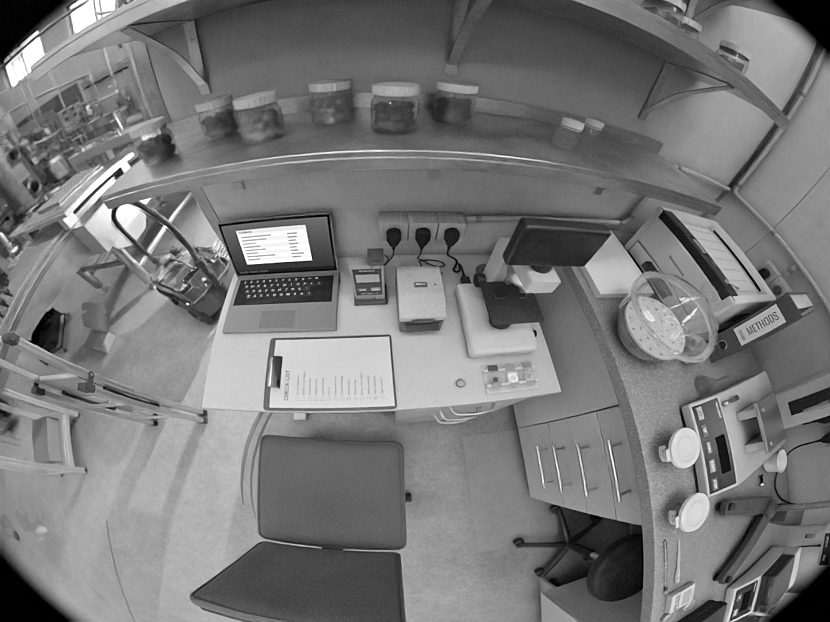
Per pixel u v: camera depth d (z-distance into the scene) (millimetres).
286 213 715
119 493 800
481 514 1036
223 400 614
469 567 861
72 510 587
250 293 790
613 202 748
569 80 399
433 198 727
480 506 1060
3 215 1287
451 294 857
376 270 685
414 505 1054
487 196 730
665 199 409
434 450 1219
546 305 942
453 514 1034
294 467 745
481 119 454
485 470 1169
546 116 490
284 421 1236
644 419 483
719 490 322
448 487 1115
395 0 242
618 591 409
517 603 709
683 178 457
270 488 694
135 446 999
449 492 1100
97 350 1254
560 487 713
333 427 1247
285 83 381
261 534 602
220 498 950
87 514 623
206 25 206
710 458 377
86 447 891
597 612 396
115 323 1412
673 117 433
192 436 1112
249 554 456
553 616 502
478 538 959
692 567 238
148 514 784
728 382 536
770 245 516
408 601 729
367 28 296
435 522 1007
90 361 1219
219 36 240
